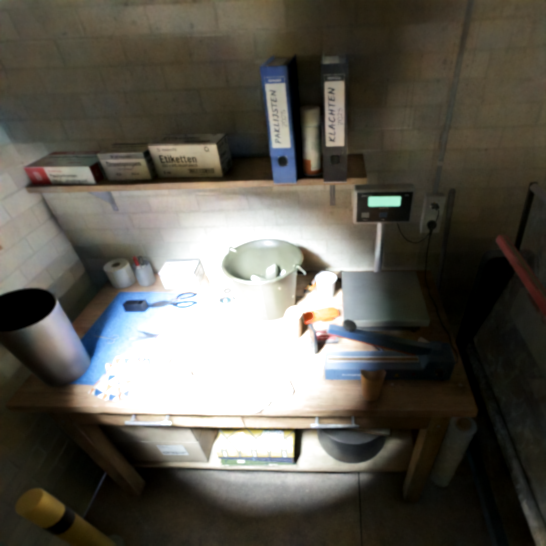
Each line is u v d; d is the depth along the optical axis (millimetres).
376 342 1142
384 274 1529
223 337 1419
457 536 1648
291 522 1720
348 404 1163
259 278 1518
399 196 1335
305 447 1793
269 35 1128
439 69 1172
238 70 1194
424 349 1155
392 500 1778
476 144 1323
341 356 1229
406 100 1235
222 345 1353
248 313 1482
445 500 1767
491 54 1140
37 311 1250
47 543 1554
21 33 1150
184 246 1672
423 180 1422
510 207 1483
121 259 1702
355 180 1179
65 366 1213
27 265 1451
